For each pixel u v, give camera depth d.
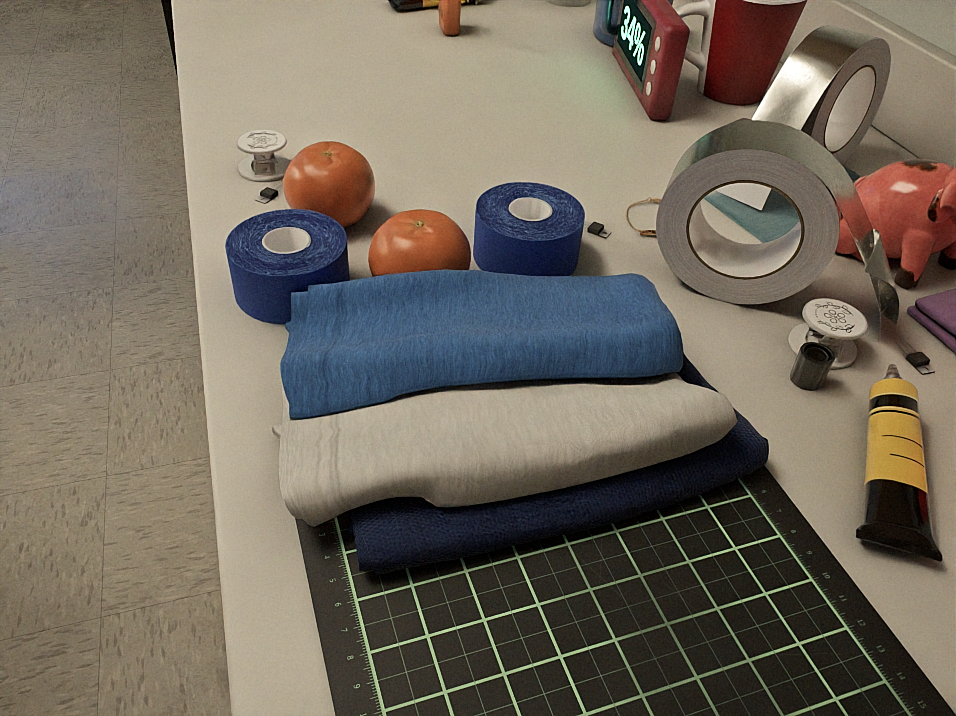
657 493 0.387
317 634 0.340
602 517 0.377
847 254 0.580
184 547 1.407
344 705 0.315
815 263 0.490
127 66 2.886
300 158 0.542
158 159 2.405
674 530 0.386
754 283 0.513
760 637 0.346
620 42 0.804
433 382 0.415
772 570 0.372
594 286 0.480
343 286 0.467
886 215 0.538
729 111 0.752
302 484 0.355
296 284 0.470
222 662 1.255
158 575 1.363
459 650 0.335
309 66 0.777
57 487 1.488
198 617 1.310
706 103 0.763
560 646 0.338
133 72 2.851
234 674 0.325
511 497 0.369
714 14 0.719
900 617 0.361
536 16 0.915
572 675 0.329
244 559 0.365
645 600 0.357
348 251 0.550
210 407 0.434
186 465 1.543
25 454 1.542
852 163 0.687
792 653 0.342
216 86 0.733
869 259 0.492
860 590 0.367
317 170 0.535
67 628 1.283
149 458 1.551
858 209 0.490
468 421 0.388
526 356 0.411
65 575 1.354
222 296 0.506
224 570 0.360
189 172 0.617
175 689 1.220
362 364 0.416
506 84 0.771
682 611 0.354
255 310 0.485
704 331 0.506
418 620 0.344
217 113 0.693
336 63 0.786
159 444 1.578
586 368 0.414
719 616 0.353
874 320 0.524
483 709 0.317
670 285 0.540
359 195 0.546
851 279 0.557
